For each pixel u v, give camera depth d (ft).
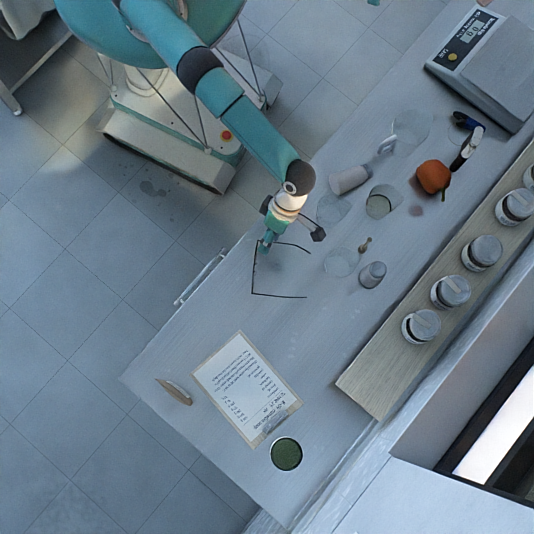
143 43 5.391
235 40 8.860
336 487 4.832
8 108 8.602
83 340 8.018
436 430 4.098
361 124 5.629
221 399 5.131
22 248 8.232
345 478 4.808
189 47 4.216
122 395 7.896
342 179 5.337
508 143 5.620
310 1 8.999
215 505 7.666
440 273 5.045
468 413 4.122
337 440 5.100
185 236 8.304
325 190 5.504
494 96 5.427
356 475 4.568
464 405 4.132
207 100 4.171
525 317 4.251
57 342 8.007
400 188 5.521
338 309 5.305
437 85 5.715
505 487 3.118
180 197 8.405
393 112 5.657
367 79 8.784
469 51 5.610
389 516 3.296
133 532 7.590
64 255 8.225
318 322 5.281
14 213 8.320
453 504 2.685
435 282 5.030
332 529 4.064
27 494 7.650
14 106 8.361
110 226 8.311
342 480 4.836
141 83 7.620
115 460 7.745
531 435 3.169
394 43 8.897
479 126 5.295
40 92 8.655
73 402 7.869
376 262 5.022
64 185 8.407
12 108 8.355
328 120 8.656
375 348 4.920
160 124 7.865
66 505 7.634
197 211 8.372
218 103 4.123
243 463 5.052
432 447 4.077
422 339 4.666
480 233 5.115
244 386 5.154
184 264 8.232
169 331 5.243
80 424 7.819
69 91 8.666
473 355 4.196
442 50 5.671
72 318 8.069
